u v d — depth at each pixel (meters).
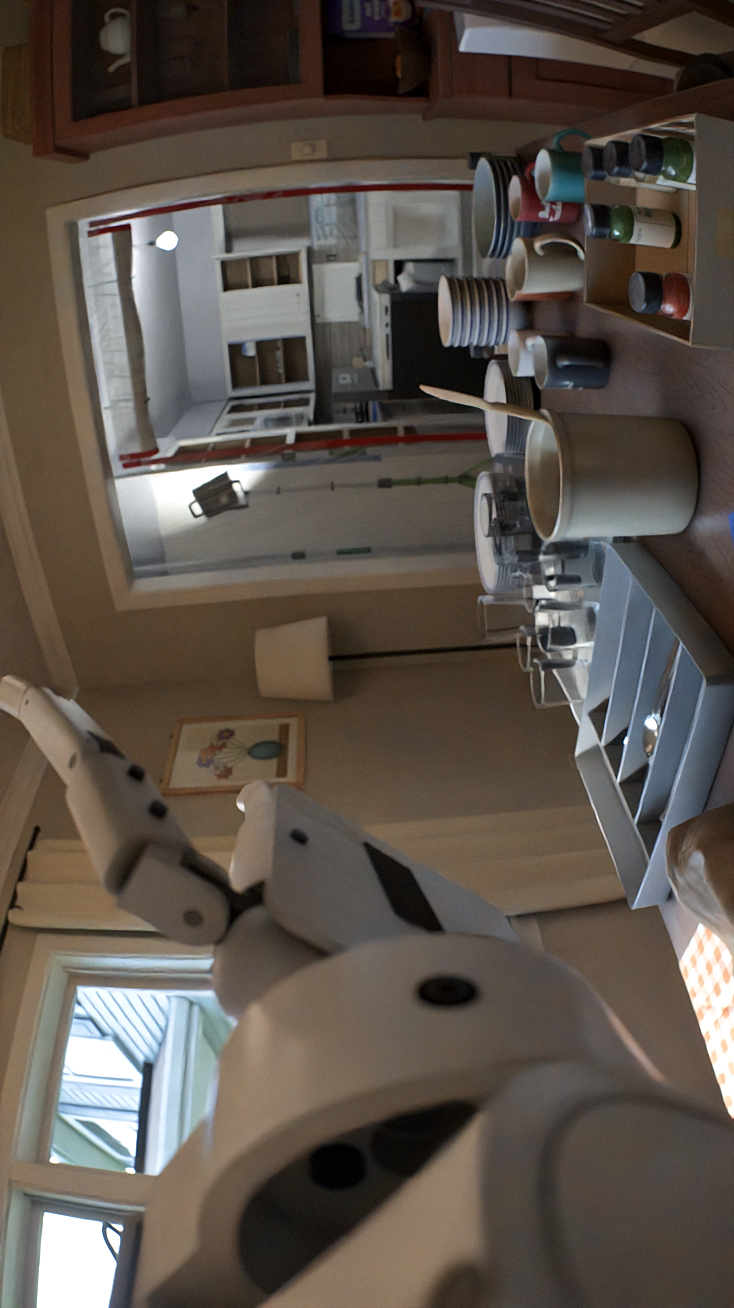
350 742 2.633
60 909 1.908
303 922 0.114
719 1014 0.680
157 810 0.133
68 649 2.850
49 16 1.156
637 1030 1.615
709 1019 0.703
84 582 2.676
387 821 2.303
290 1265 0.082
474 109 1.601
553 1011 0.082
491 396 1.433
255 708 2.817
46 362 2.148
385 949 0.097
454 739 2.626
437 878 0.195
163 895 0.122
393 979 0.089
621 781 0.927
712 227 0.470
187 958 1.863
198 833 2.271
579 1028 0.079
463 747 2.588
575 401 1.086
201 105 1.441
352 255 5.488
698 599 0.741
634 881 0.898
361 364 5.779
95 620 2.782
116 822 0.127
